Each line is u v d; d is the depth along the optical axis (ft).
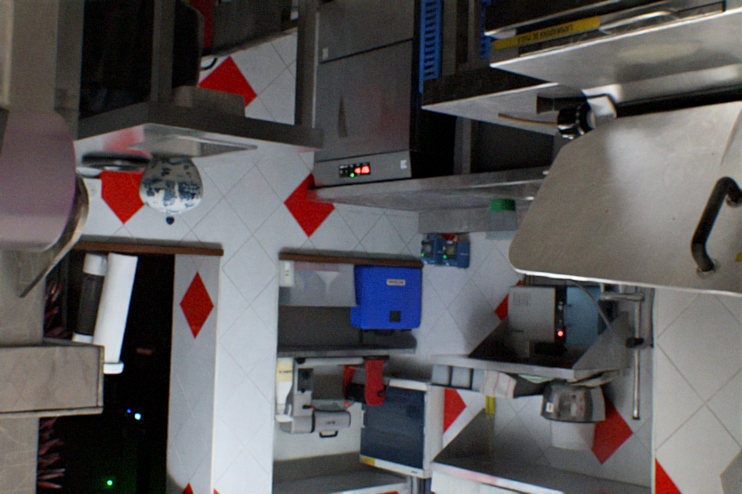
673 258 4.146
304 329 14.497
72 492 21.157
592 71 4.748
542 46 4.431
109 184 11.333
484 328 13.583
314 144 8.936
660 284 4.094
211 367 12.318
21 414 1.739
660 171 4.584
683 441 7.689
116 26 9.151
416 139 11.768
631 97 5.045
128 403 16.269
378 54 12.232
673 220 4.304
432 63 11.499
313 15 9.012
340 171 12.714
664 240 4.255
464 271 13.949
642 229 4.393
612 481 11.698
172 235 11.867
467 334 13.832
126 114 8.131
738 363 7.367
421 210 14.452
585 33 4.259
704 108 4.691
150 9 9.333
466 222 13.820
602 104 5.161
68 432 21.122
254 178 12.678
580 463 12.183
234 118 8.366
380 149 12.096
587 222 4.674
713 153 4.432
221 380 12.291
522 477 11.772
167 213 9.862
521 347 12.983
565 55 4.447
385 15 12.188
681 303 7.772
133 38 9.160
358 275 14.087
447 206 13.638
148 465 16.048
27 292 1.792
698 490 7.564
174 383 13.036
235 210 12.475
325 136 13.001
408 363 14.760
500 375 11.802
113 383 16.777
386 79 12.083
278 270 12.899
